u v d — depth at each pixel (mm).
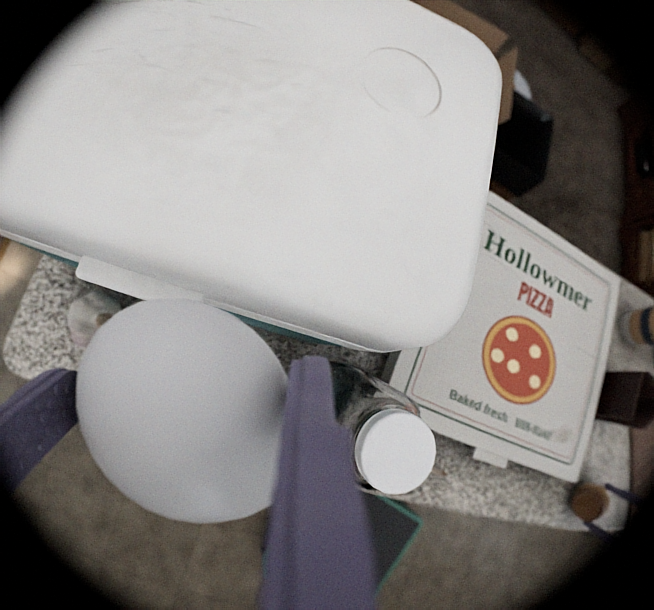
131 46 148
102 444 76
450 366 433
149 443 74
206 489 78
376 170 168
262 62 163
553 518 489
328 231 157
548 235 509
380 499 1084
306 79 167
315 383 82
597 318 512
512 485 479
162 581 1083
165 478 75
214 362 85
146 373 78
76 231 134
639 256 1725
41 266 373
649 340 523
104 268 168
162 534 1116
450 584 1336
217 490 79
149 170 142
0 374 1057
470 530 1395
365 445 205
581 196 1872
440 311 165
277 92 162
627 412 445
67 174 133
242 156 153
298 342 435
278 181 155
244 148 154
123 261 152
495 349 453
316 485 50
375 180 167
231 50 160
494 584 1384
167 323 88
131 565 1067
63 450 1079
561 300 496
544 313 483
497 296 467
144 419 75
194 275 147
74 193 133
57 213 131
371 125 172
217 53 158
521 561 1433
